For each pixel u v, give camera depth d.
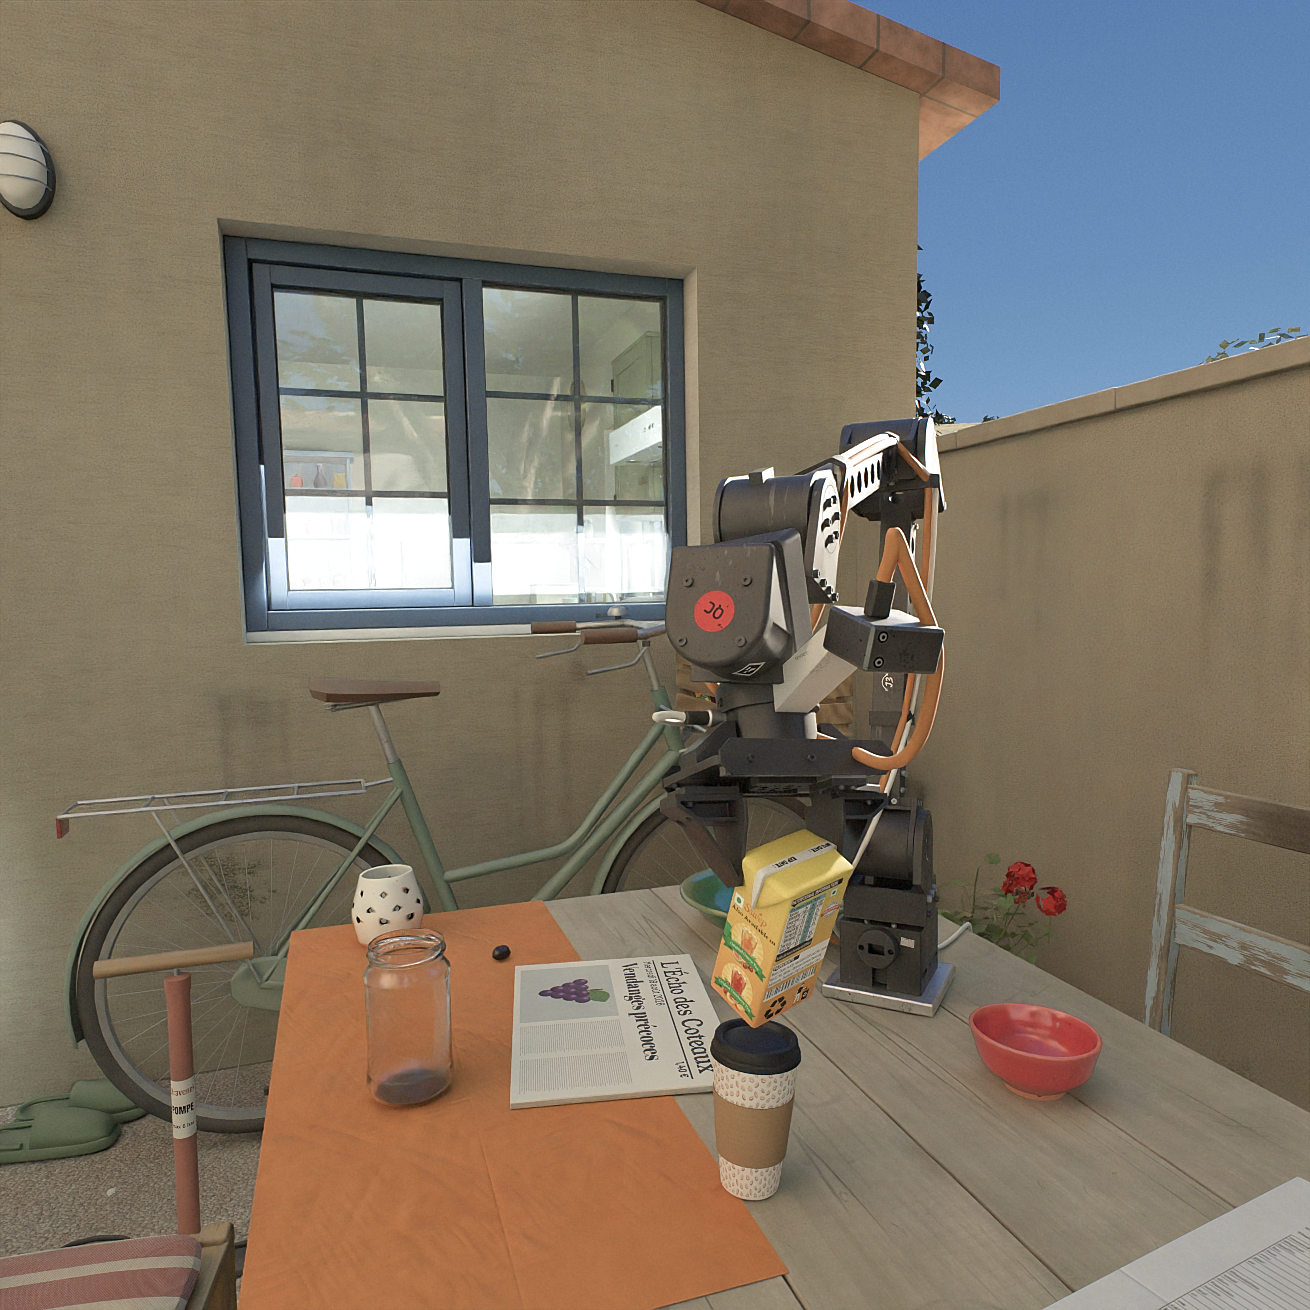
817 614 0.703
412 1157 0.730
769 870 0.529
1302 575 1.550
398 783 2.108
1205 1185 0.688
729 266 2.657
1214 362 1.659
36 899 2.235
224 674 2.324
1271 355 1.560
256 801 1.966
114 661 2.249
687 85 2.583
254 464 2.404
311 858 2.419
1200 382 1.685
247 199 2.268
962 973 1.056
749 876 0.534
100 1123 2.065
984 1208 0.664
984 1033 0.848
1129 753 1.898
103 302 2.191
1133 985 1.918
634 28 2.528
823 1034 0.917
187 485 2.270
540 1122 0.773
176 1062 1.632
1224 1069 0.846
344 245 2.432
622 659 2.641
